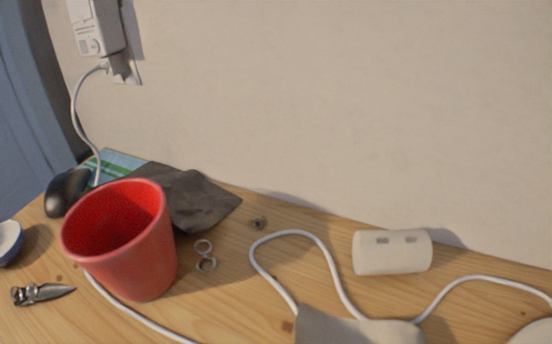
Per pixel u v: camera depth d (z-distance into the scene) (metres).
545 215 0.226
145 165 0.453
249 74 0.292
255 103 0.311
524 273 0.254
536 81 0.172
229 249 0.317
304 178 0.345
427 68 0.212
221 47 0.286
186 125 0.382
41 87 1.350
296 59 0.260
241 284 0.280
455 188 0.262
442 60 0.202
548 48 0.153
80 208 0.246
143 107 0.401
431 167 0.262
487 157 0.229
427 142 0.250
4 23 1.006
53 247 0.315
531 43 0.159
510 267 0.264
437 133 0.240
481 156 0.231
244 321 0.247
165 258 0.249
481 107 0.208
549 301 0.209
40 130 1.405
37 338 0.213
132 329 0.236
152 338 0.230
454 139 0.236
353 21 0.217
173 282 0.282
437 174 0.264
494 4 0.158
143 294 0.247
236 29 0.266
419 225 0.310
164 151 0.442
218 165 0.402
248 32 0.263
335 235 0.327
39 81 1.326
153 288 0.250
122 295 0.245
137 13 0.302
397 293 0.260
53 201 0.350
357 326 0.234
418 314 0.239
